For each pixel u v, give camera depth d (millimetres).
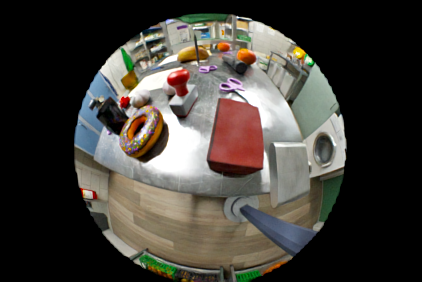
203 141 143
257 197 805
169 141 146
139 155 123
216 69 236
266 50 1256
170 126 157
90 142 414
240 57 234
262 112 161
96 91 303
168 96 191
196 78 214
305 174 88
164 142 146
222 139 86
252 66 263
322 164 513
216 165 92
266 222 293
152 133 123
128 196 865
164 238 677
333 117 279
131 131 140
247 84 198
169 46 372
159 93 202
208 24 690
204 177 125
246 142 84
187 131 151
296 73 978
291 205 733
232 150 82
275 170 104
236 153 81
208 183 122
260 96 179
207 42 381
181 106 133
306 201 690
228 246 638
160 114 142
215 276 304
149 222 753
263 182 117
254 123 91
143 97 165
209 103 171
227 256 564
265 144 137
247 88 190
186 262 514
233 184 120
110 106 89
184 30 260
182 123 157
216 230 740
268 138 141
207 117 159
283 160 101
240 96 178
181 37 331
